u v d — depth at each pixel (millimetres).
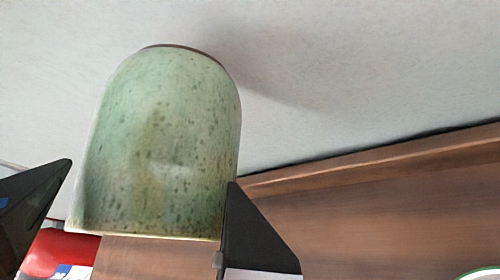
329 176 336
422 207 295
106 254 683
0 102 308
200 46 210
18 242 109
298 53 208
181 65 152
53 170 128
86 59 234
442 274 264
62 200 716
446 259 267
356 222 333
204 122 147
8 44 226
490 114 253
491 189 265
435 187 295
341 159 317
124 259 624
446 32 181
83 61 236
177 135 140
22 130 366
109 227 122
